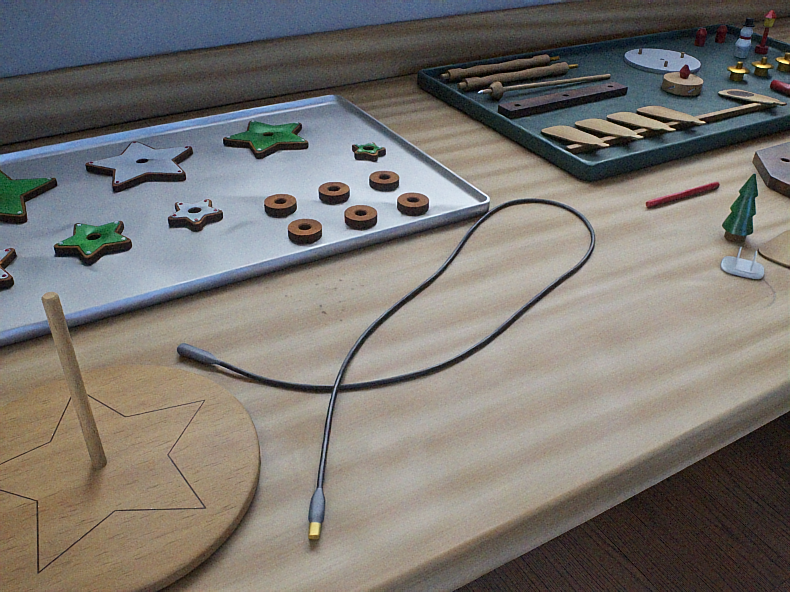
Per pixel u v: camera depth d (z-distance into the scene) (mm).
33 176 735
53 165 757
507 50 1091
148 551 367
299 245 632
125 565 360
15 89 784
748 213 641
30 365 501
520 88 946
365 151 778
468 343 531
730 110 903
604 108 919
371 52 980
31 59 802
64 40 809
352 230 655
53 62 815
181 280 584
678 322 557
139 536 374
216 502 394
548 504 413
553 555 1321
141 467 413
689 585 1271
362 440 450
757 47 1144
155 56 852
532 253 636
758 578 1283
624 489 451
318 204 694
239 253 619
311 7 935
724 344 536
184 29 870
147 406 454
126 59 853
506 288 591
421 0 1009
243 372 494
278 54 916
